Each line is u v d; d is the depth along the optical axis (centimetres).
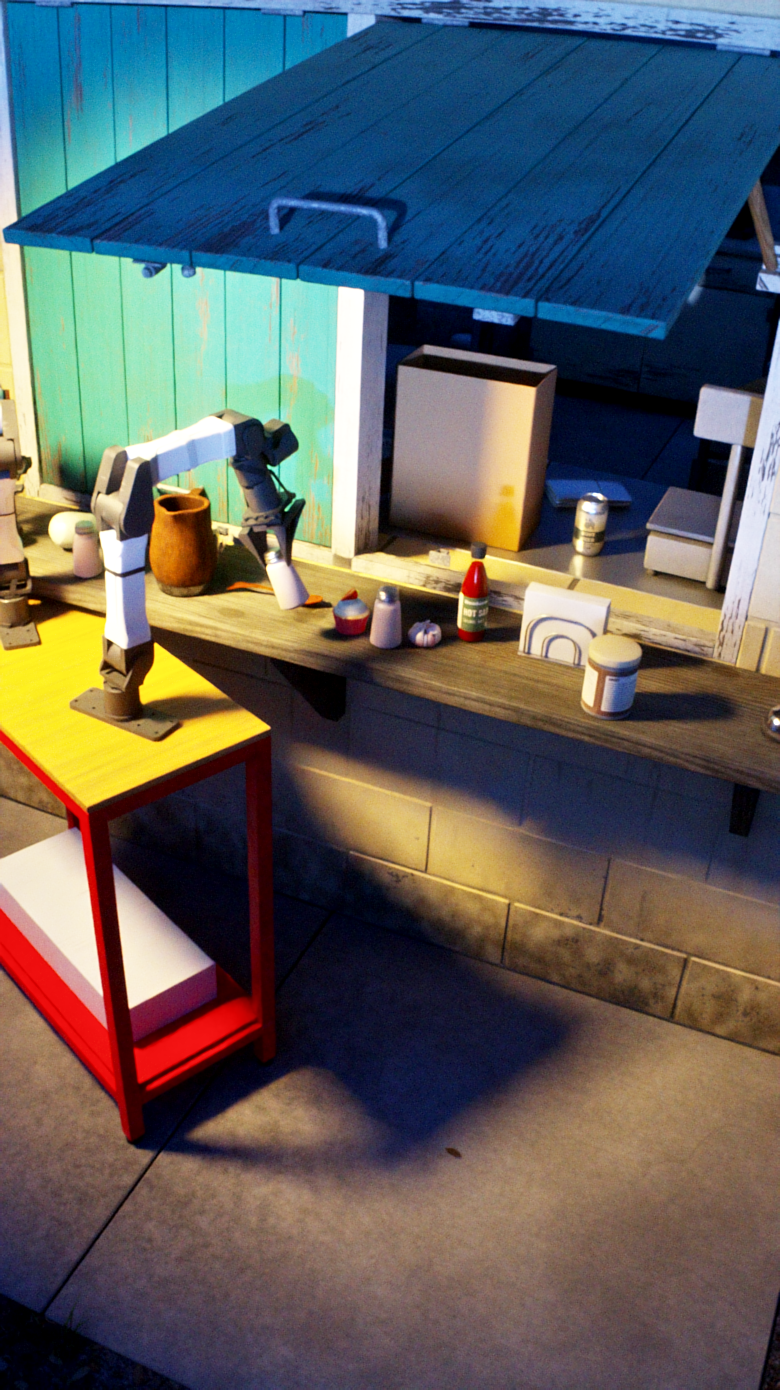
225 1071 255.2
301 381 233.0
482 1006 274.8
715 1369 203.0
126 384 249.3
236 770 289.1
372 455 241.9
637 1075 259.4
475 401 246.2
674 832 248.2
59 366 253.7
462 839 271.7
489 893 276.7
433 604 238.2
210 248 119.4
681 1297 214.9
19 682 220.0
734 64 170.8
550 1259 220.9
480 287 110.3
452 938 287.8
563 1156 240.9
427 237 119.9
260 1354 202.3
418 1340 206.1
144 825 312.0
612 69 167.4
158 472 192.2
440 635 224.1
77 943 249.6
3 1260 214.0
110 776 197.6
